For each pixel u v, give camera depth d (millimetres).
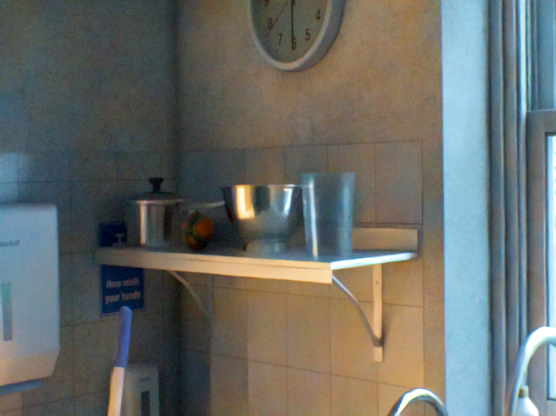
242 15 2520
